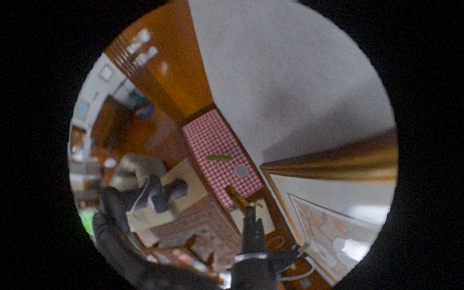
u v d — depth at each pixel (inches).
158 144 56.06
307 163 4.58
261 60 4.24
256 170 24.46
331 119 2.79
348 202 2.01
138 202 9.64
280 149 9.55
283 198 13.28
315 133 4.34
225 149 24.86
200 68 14.09
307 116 4.30
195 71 14.20
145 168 31.78
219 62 8.72
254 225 6.89
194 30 4.81
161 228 45.93
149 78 8.96
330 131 3.18
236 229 21.72
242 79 7.87
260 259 3.49
